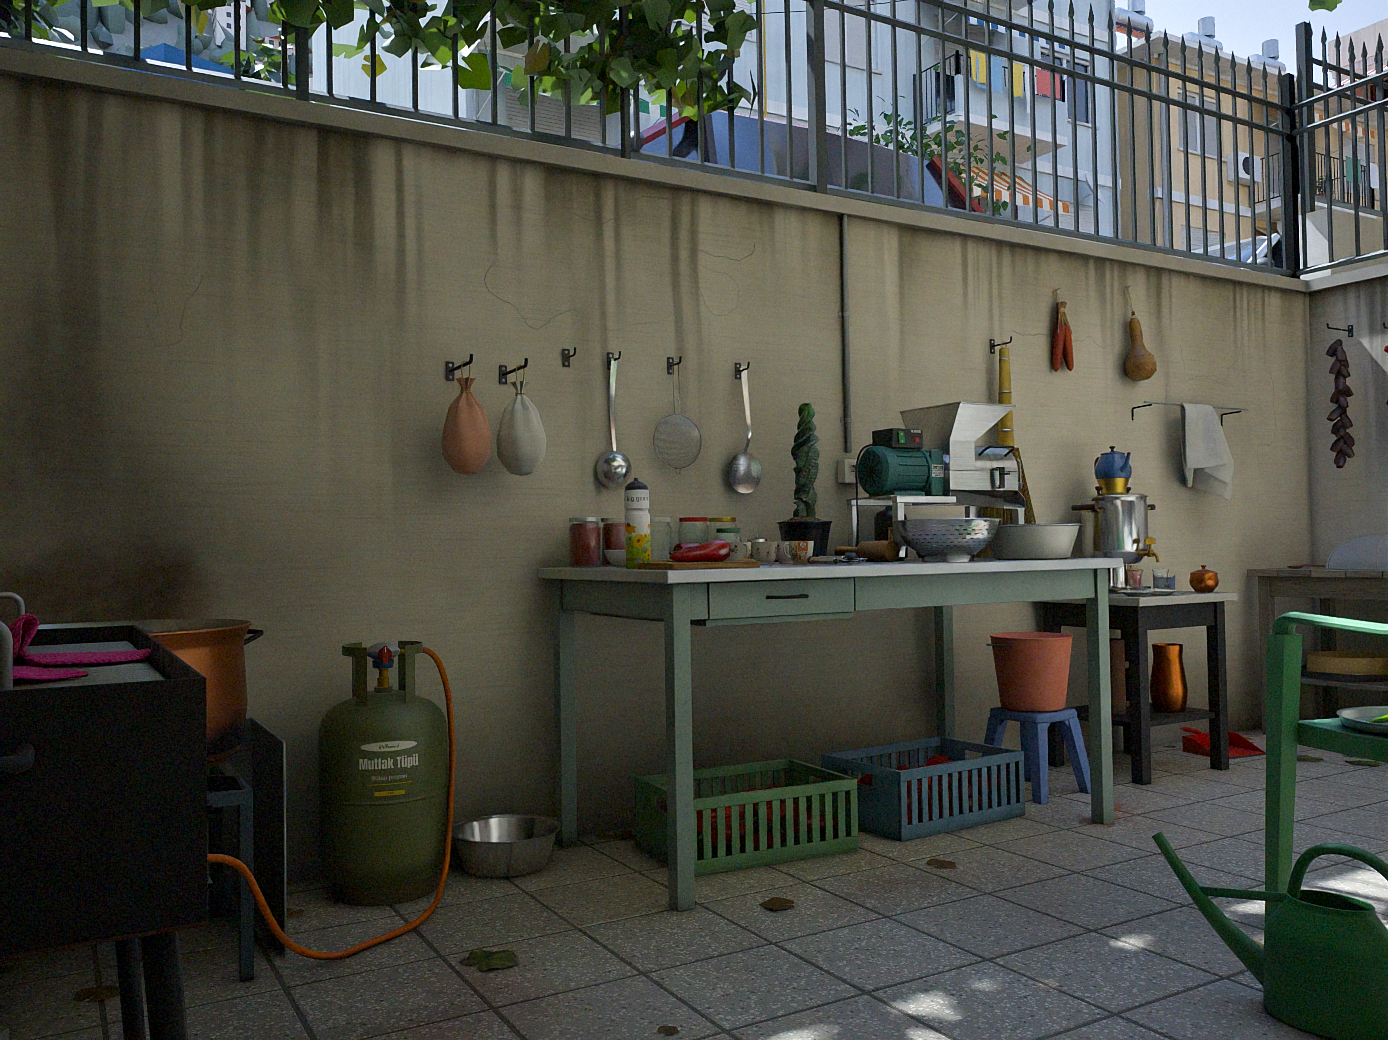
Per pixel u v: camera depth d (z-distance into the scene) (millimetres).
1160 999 1978
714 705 3396
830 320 3662
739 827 2846
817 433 3622
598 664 3206
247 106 2743
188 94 2676
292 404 2803
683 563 2556
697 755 3361
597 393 3230
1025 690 3541
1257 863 2786
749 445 3488
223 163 2738
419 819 2588
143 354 2637
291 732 2779
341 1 2917
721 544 2627
